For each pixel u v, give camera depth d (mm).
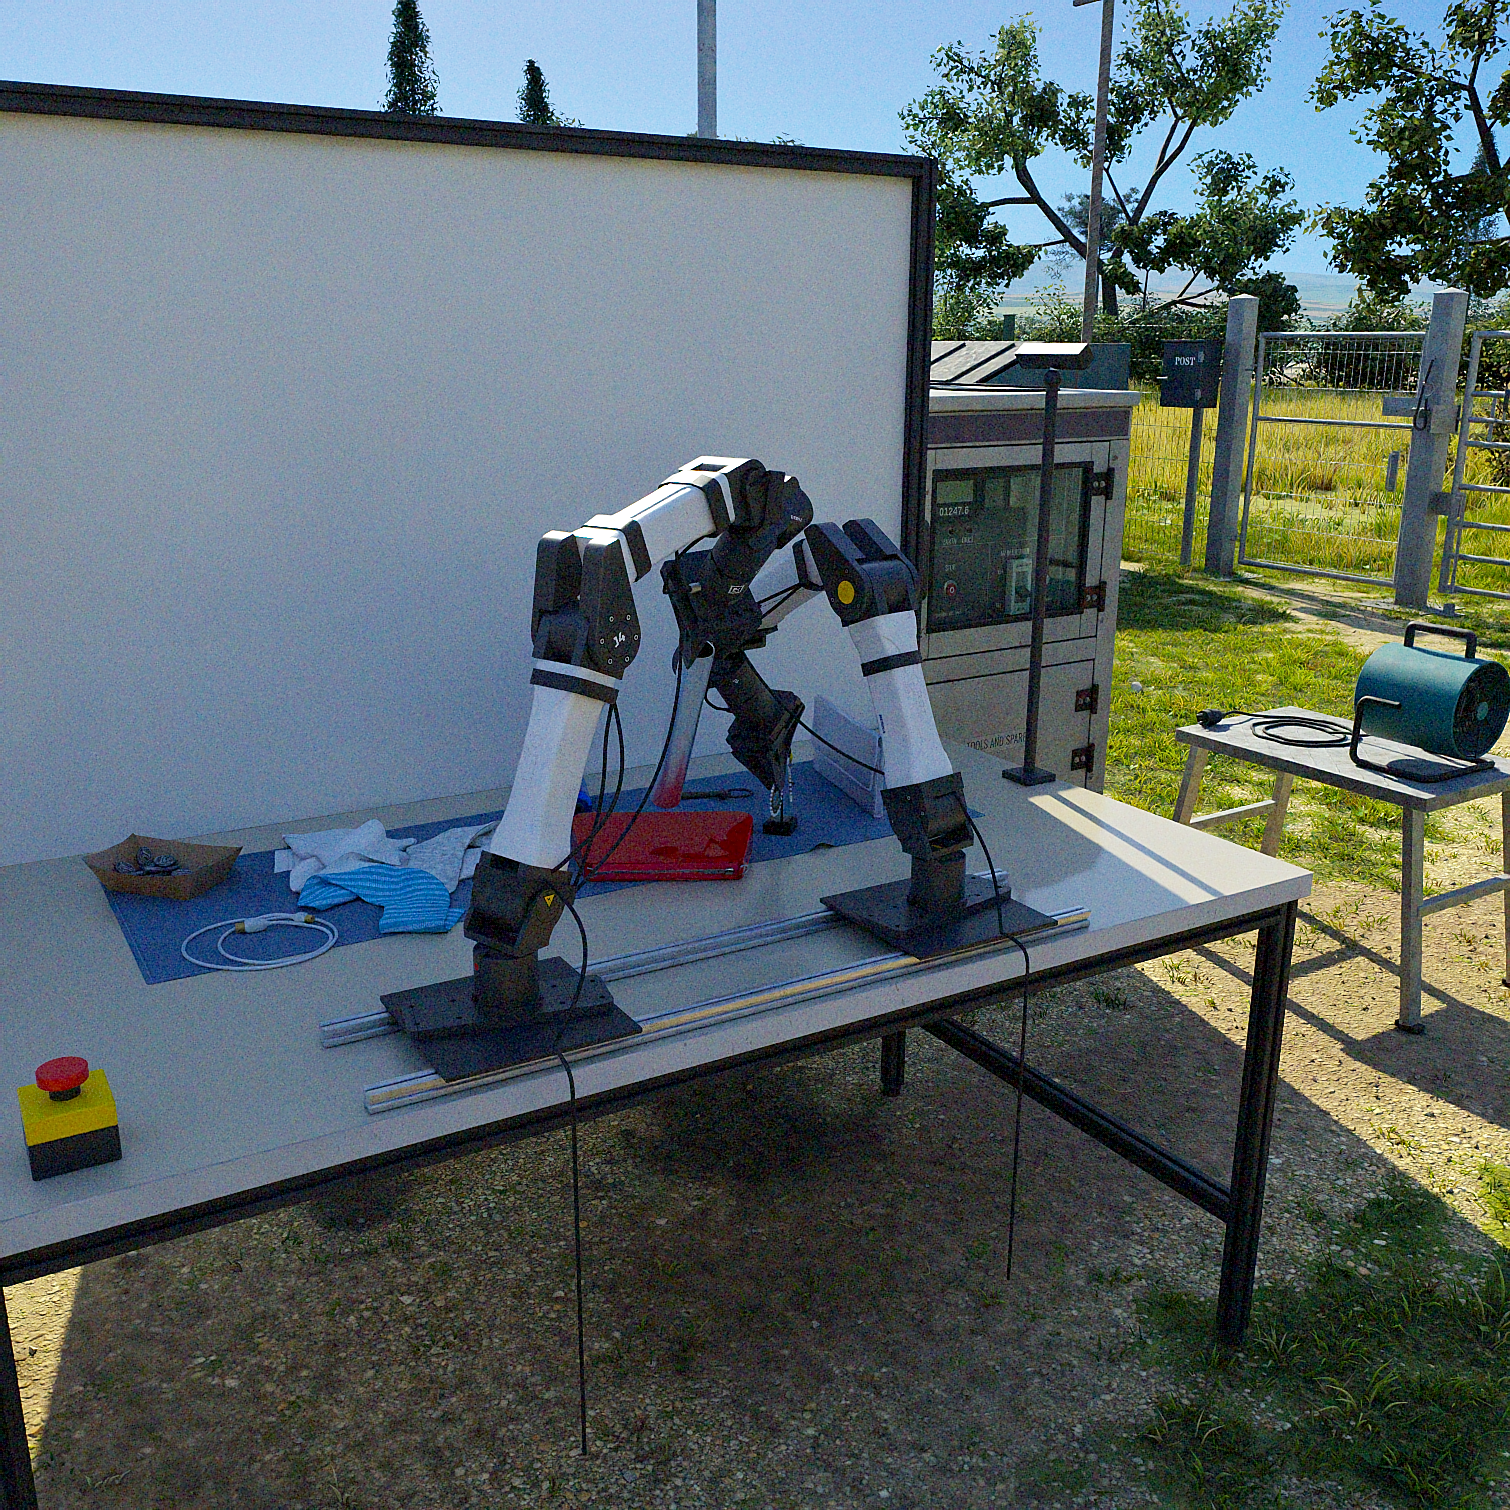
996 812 2114
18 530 1798
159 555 1888
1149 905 1766
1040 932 1663
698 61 5761
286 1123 1267
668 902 1770
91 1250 1179
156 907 1746
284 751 2034
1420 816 2961
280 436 1930
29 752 1865
